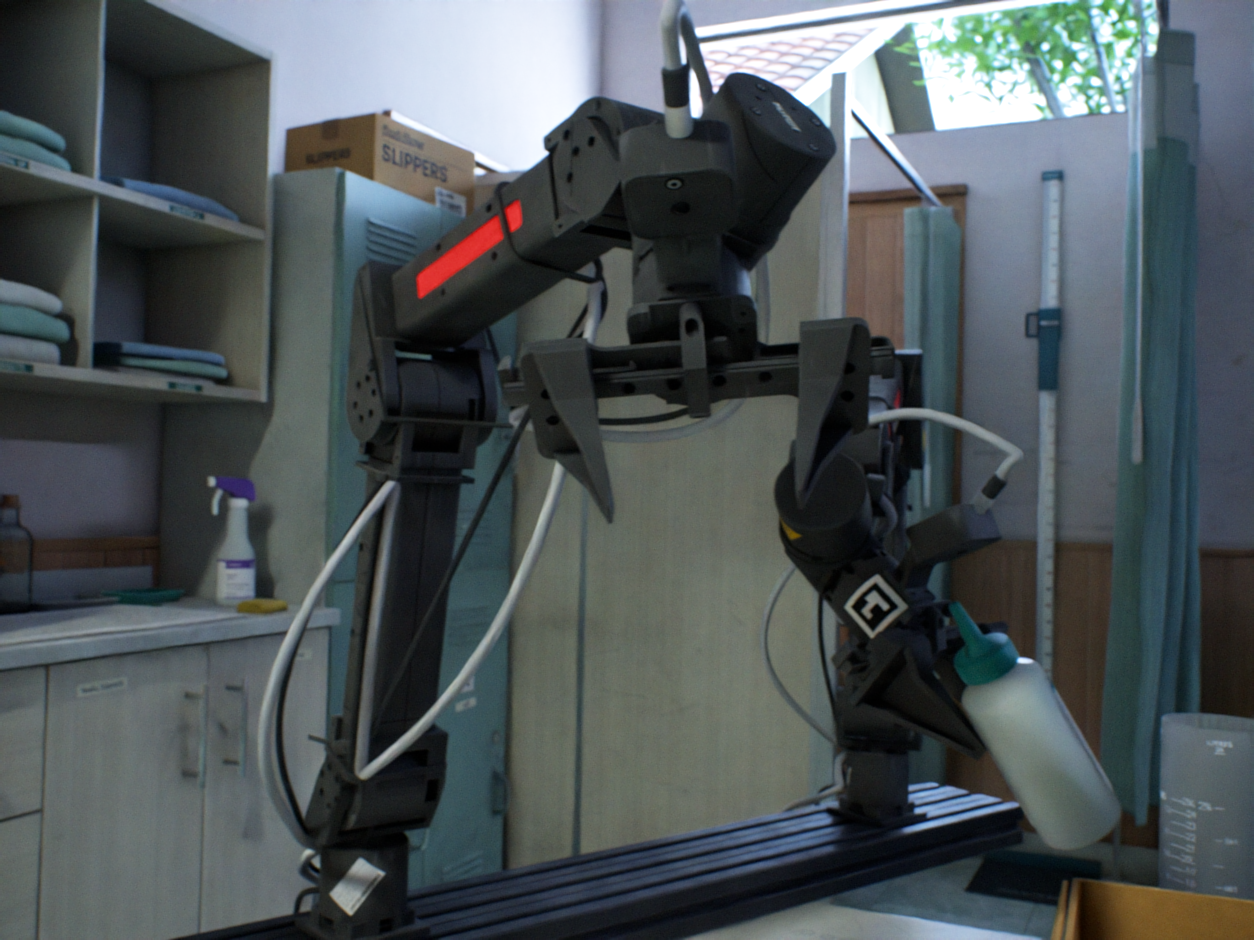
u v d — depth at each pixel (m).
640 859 1.052
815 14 4.204
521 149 3.996
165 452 2.605
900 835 1.151
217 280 2.490
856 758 1.204
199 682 2.057
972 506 0.805
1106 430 3.750
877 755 1.195
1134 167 3.071
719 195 0.509
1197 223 3.664
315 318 2.451
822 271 2.774
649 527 2.933
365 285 0.810
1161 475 2.905
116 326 2.502
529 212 0.689
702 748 2.857
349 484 2.461
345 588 2.453
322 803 0.839
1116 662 3.061
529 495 3.074
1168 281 2.917
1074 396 3.792
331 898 0.844
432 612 0.779
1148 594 2.899
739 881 1.018
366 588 0.786
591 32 4.443
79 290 2.105
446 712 2.788
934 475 3.620
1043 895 3.491
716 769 2.841
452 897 0.942
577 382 0.518
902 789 1.199
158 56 2.443
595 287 0.722
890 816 1.192
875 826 1.178
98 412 2.473
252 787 2.175
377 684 0.817
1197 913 0.643
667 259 0.546
